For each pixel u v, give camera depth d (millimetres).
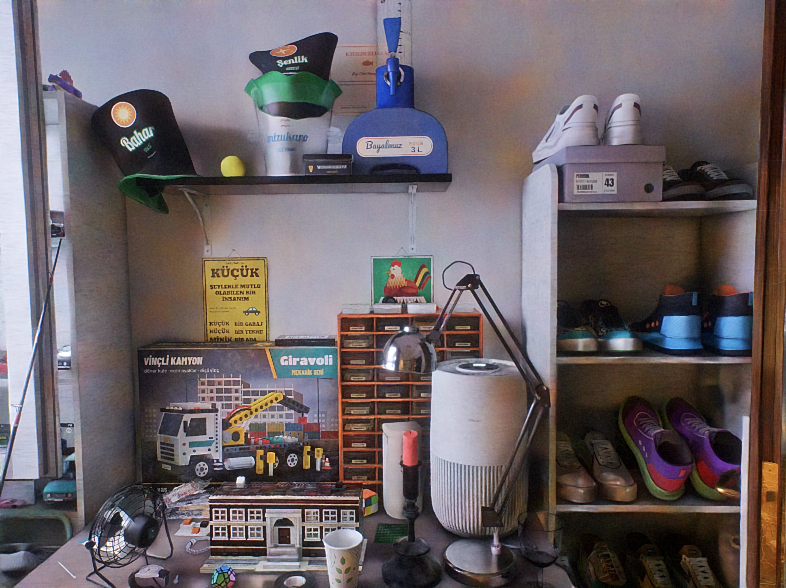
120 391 1677
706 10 1651
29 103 1367
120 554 1230
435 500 1414
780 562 983
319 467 1634
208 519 1502
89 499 1515
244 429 1632
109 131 1478
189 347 1629
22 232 1349
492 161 1694
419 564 1203
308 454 1632
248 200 1720
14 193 1343
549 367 1381
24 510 1466
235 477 1642
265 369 1619
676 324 1386
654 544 1742
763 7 1646
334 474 1634
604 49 1665
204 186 1508
